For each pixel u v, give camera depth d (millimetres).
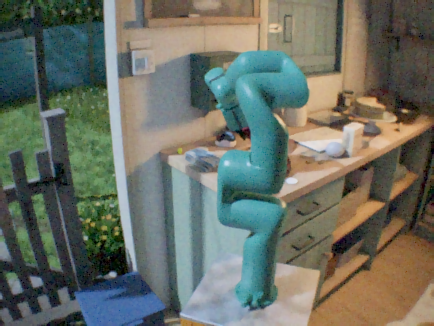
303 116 1777
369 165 1870
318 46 2002
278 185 829
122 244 2391
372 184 1949
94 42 8451
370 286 1953
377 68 2435
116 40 1239
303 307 945
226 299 990
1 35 2602
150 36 1316
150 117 1437
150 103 1416
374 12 2209
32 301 1642
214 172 1318
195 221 1440
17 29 2691
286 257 1340
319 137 1629
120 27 1233
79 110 6135
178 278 1708
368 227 2031
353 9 2037
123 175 1463
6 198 1439
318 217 1391
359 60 2243
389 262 2140
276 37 1775
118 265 2387
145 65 1292
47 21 8521
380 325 1656
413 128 1831
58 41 7945
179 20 1315
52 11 7030
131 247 1612
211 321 912
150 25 1252
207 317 926
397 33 2304
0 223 1433
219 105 1260
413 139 2201
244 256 938
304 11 1840
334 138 1619
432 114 2143
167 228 1657
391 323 1654
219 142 1545
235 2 1479
